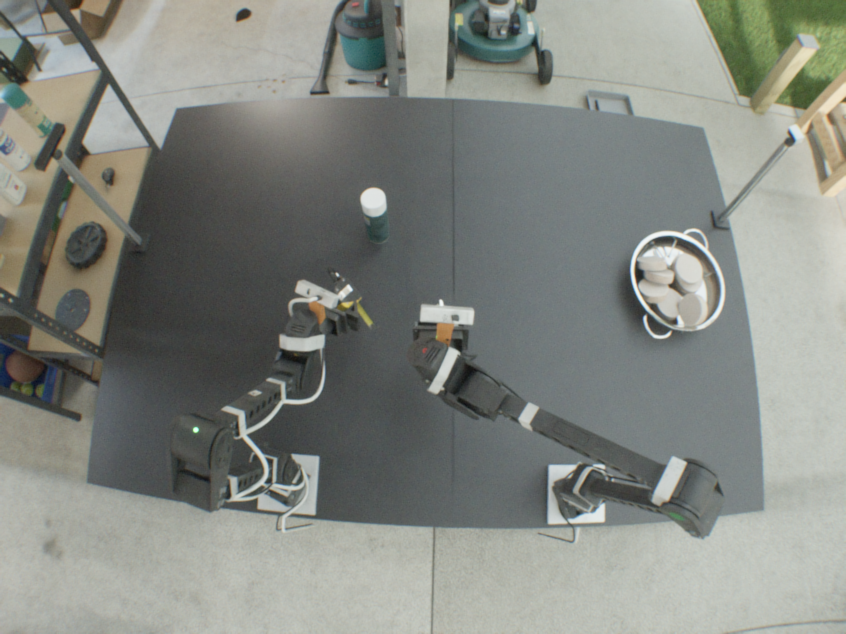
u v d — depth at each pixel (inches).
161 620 68.84
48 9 107.57
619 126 61.88
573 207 57.60
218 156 60.54
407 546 74.04
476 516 46.74
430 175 59.01
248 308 53.71
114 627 67.88
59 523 73.46
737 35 113.74
